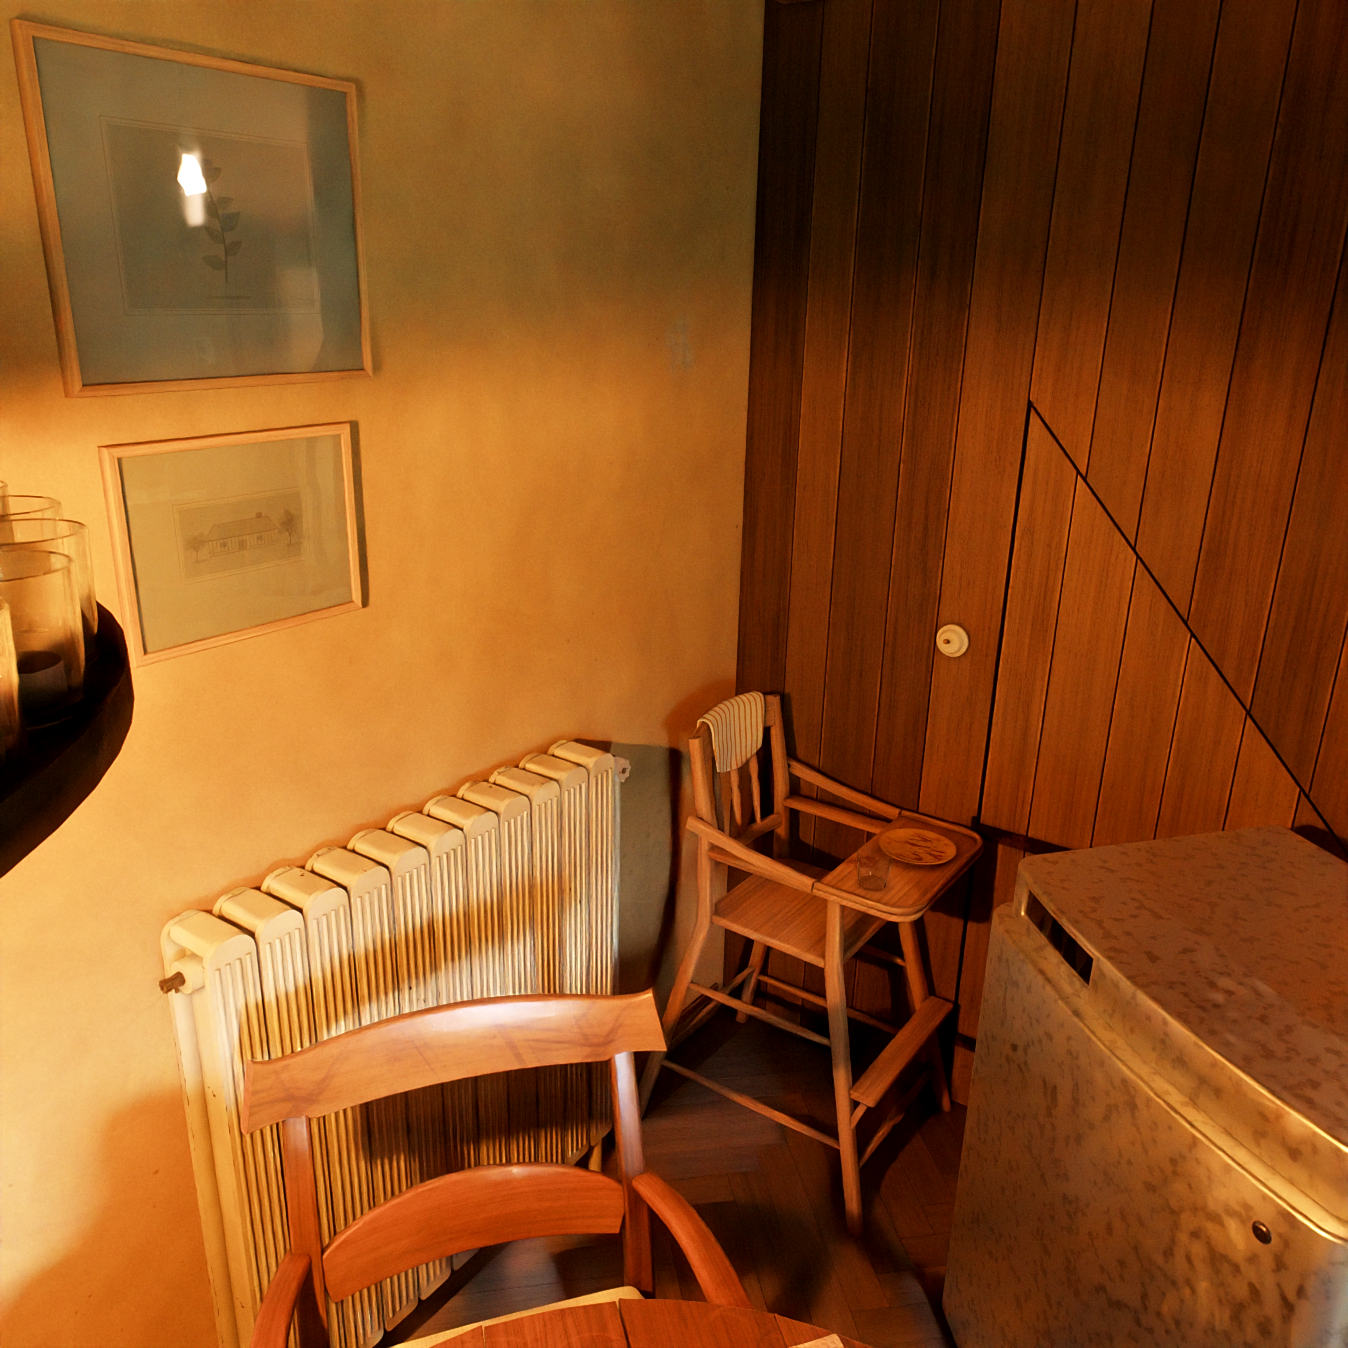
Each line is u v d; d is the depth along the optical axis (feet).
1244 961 5.172
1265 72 6.053
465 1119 6.648
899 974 8.915
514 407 6.416
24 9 4.000
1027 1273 5.812
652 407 7.470
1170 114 6.352
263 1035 5.270
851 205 7.544
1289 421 6.402
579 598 7.259
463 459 6.178
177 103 4.472
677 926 9.186
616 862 7.710
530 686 7.042
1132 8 6.328
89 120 4.219
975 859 7.752
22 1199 4.948
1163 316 6.635
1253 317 6.373
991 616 7.719
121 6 4.261
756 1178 8.156
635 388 7.281
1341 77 5.869
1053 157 6.759
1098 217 6.700
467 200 5.823
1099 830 7.668
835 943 7.431
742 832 8.417
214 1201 5.654
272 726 5.511
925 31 6.995
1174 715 7.187
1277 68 6.018
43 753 1.423
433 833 6.004
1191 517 6.831
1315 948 5.288
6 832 1.240
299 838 5.793
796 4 7.415
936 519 7.767
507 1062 5.071
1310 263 6.153
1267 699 6.845
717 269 7.745
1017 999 5.795
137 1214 5.459
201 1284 5.877
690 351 7.678
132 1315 5.559
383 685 6.044
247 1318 5.830
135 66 4.313
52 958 4.829
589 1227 5.169
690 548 8.189
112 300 4.426
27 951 4.731
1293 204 6.129
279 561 5.306
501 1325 4.087
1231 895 5.739
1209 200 6.353
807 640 8.612
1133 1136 4.903
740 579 8.826
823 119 7.504
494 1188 5.087
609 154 6.624
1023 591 7.542
